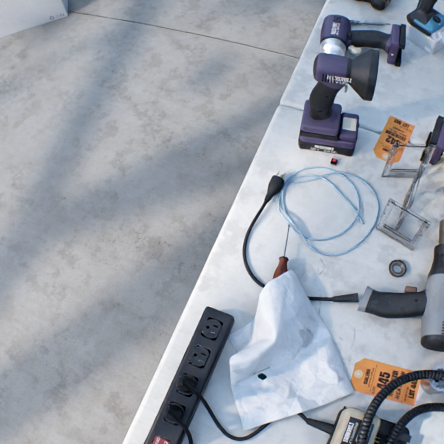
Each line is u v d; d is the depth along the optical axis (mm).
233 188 1820
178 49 2170
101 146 1959
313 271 878
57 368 1571
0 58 2279
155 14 2299
